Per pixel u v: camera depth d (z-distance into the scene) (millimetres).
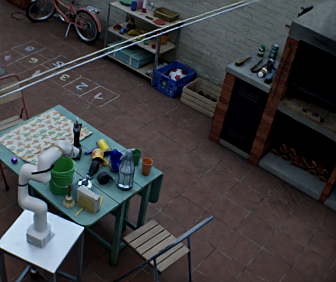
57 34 6456
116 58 5944
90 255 3537
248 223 4135
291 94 4401
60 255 2586
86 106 5140
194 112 5435
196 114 5409
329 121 4236
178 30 5625
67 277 3102
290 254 3913
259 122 4603
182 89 5791
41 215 2508
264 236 4038
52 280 2530
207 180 4510
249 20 5040
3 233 3526
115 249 3386
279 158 4891
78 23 6416
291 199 4503
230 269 3676
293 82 4321
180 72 5691
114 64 6017
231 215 4181
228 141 4935
